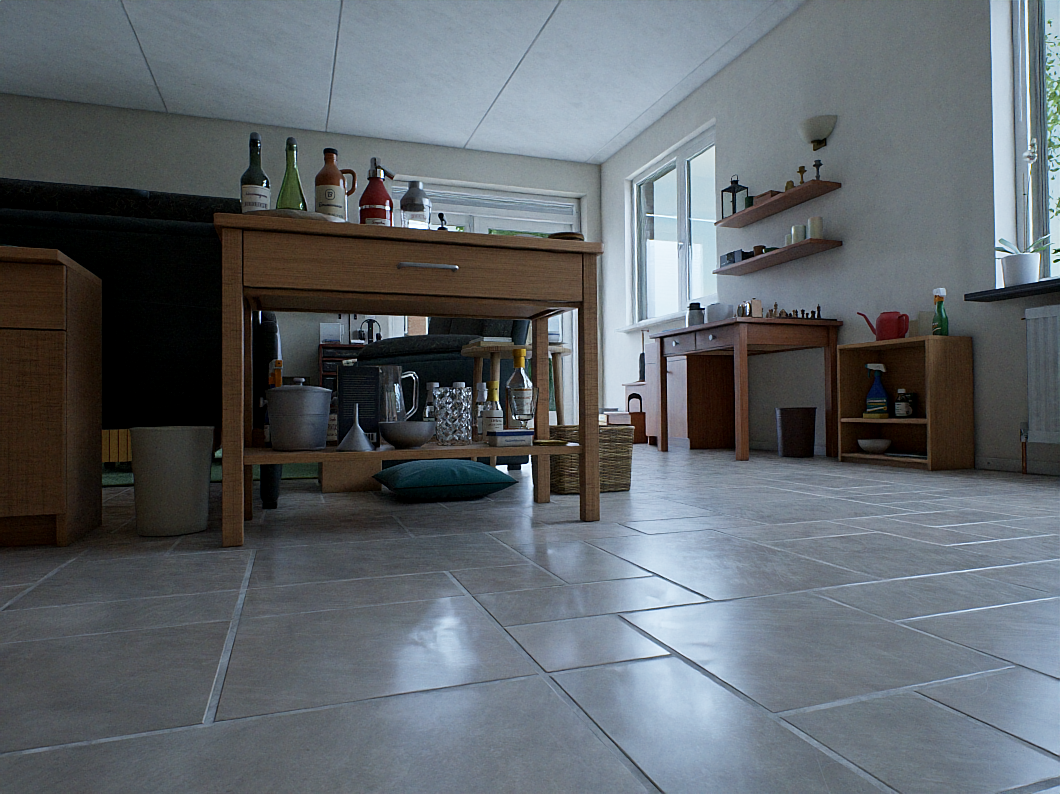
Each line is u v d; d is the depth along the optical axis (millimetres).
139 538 1530
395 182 6115
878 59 3480
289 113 5400
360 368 1682
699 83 4959
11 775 539
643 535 1516
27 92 5004
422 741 588
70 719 636
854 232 3632
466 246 1605
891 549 1343
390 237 1533
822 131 3778
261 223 1442
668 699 667
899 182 3362
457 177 6135
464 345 2862
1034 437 2646
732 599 1011
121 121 5261
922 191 3240
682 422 4491
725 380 4536
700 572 1172
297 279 1478
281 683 714
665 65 4692
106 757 565
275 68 4684
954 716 625
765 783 518
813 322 3635
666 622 903
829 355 3710
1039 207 2909
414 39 4331
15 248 1372
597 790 510
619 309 6239
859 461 3283
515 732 602
